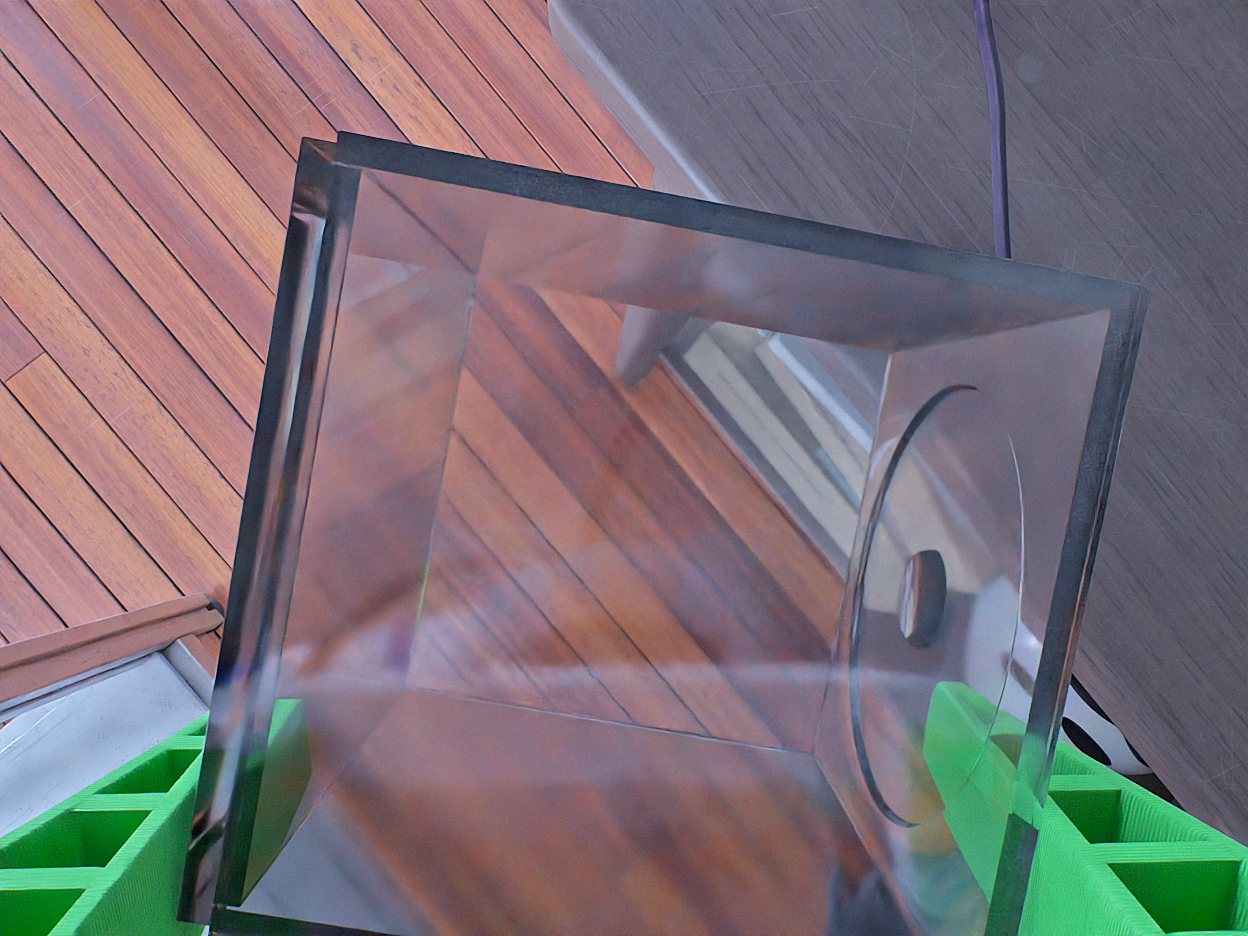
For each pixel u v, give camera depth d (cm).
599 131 106.3
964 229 26.0
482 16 105.7
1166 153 26.6
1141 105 26.6
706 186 25.5
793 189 25.6
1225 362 26.5
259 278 102.6
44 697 68.3
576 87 106.3
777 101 25.7
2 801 84.1
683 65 25.5
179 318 101.6
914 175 25.9
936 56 26.1
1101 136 26.4
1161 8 26.7
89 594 99.7
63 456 100.2
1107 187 26.4
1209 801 26.1
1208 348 26.5
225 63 103.1
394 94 104.5
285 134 103.3
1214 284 26.5
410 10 105.0
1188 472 26.3
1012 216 26.1
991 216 26.1
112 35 102.2
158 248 101.7
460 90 105.1
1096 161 26.4
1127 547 26.0
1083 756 9.8
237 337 102.0
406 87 104.6
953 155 26.0
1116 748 72.8
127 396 100.8
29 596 99.2
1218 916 8.3
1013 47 26.3
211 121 102.7
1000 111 22.9
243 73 103.2
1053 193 26.2
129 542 100.3
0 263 100.3
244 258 102.7
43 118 101.2
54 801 84.5
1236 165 26.7
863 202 25.8
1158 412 26.3
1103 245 26.3
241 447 101.6
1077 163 26.3
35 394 100.0
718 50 25.6
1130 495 26.1
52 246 100.8
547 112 105.9
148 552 100.7
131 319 101.2
